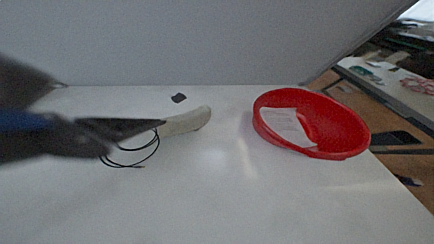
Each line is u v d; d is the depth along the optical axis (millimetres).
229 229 235
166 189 278
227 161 328
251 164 324
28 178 284
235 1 264
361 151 227
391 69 889
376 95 754
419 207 270
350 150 233
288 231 235
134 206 254
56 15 275
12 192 264
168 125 237
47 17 278
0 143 63
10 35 315
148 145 348
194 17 291
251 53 406
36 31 308
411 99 651
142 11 275
